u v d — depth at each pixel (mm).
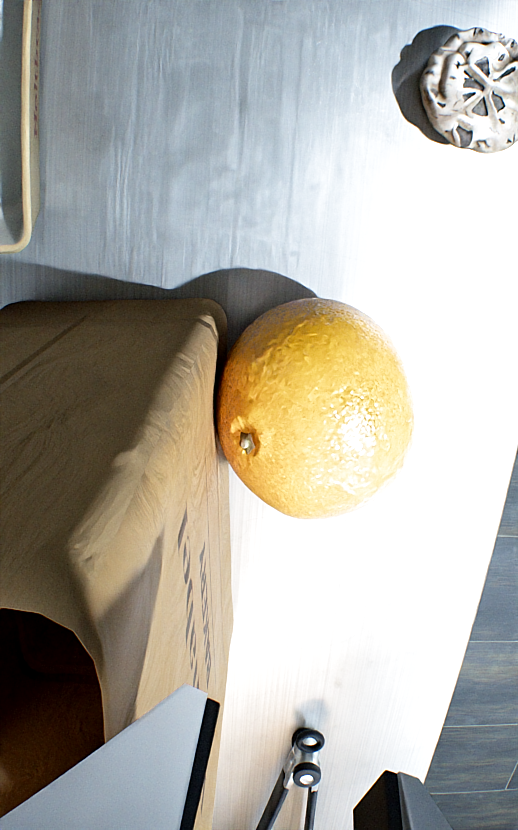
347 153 225
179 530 139
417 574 288
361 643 302
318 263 240
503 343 249
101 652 71
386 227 235
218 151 226
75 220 234
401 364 200
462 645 303
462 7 204
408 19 207
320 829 358
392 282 242
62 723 235
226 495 259
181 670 138
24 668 259
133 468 104
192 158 226
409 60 212
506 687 1531
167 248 238
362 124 221
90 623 70
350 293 244
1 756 216
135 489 99
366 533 280
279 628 299
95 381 148
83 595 72
